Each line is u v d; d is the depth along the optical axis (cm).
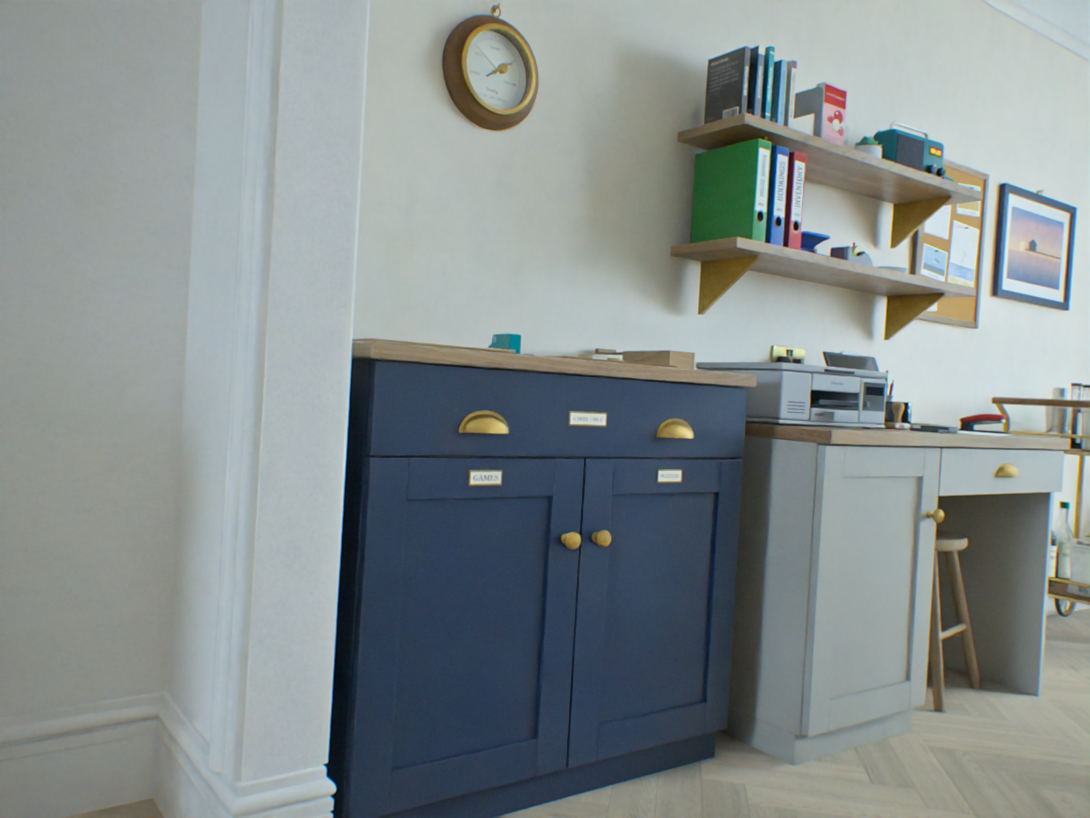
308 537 138.5
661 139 237.7
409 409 149.9
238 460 136.8
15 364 153.7
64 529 159.2
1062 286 368.0
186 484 165.9
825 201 278.8
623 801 177.8
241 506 136.4
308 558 138.7
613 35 226.5
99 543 162.6
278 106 133.3
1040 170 355.1
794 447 203.3
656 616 186.6
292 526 136.9
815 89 245.8
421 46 195.4
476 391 157.4
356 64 139.5
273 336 133.8
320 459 139.0
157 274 166.2
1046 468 255.6
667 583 188.0
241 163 146.6
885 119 294.7
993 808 185.8
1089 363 387.5
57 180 156.1
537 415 165.4
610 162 227.9
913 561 220.2
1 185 151.4
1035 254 354.0
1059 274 366.1
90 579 162.0
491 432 156.3
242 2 149.0
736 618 215.1
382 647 149.0
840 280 265.6
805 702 198.7
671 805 177.4
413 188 195.8
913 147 276.8
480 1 203.5
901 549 217.0
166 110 165.8
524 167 212.6
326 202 137.7
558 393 168.0
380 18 189.6
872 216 293.2
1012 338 349.0
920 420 315.0
